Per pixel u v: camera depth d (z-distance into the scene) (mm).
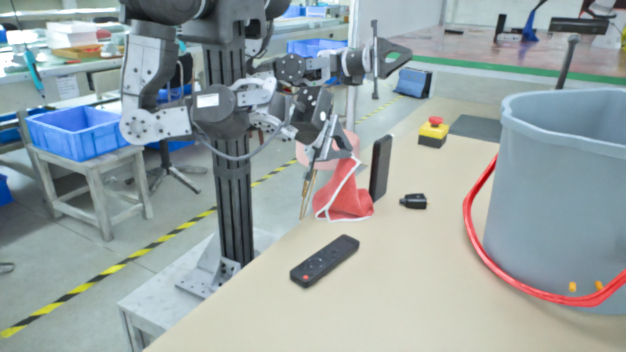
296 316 570
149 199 2163
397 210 845
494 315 582
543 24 11825
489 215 697
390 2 2488
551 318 580
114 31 3382
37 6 2570
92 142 1857
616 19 2341
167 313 954
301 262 653
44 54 2436
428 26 3319
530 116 722
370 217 812
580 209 532
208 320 559
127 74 644
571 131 765
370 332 548
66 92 2174
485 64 1839
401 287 631
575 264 565
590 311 589
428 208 857
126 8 638
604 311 584
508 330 558
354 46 2124
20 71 1996
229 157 654
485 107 3566
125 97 653
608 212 516
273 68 963
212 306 583
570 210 541
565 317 583
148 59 638
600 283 559
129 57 638
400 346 528
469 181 981
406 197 856
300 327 552
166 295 1008
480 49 2217
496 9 12291
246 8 756
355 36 2101
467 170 1039
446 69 1942
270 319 564
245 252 1013
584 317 584
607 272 553
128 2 624
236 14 735
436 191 928
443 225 797
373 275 655
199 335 535
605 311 584
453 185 959
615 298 571
